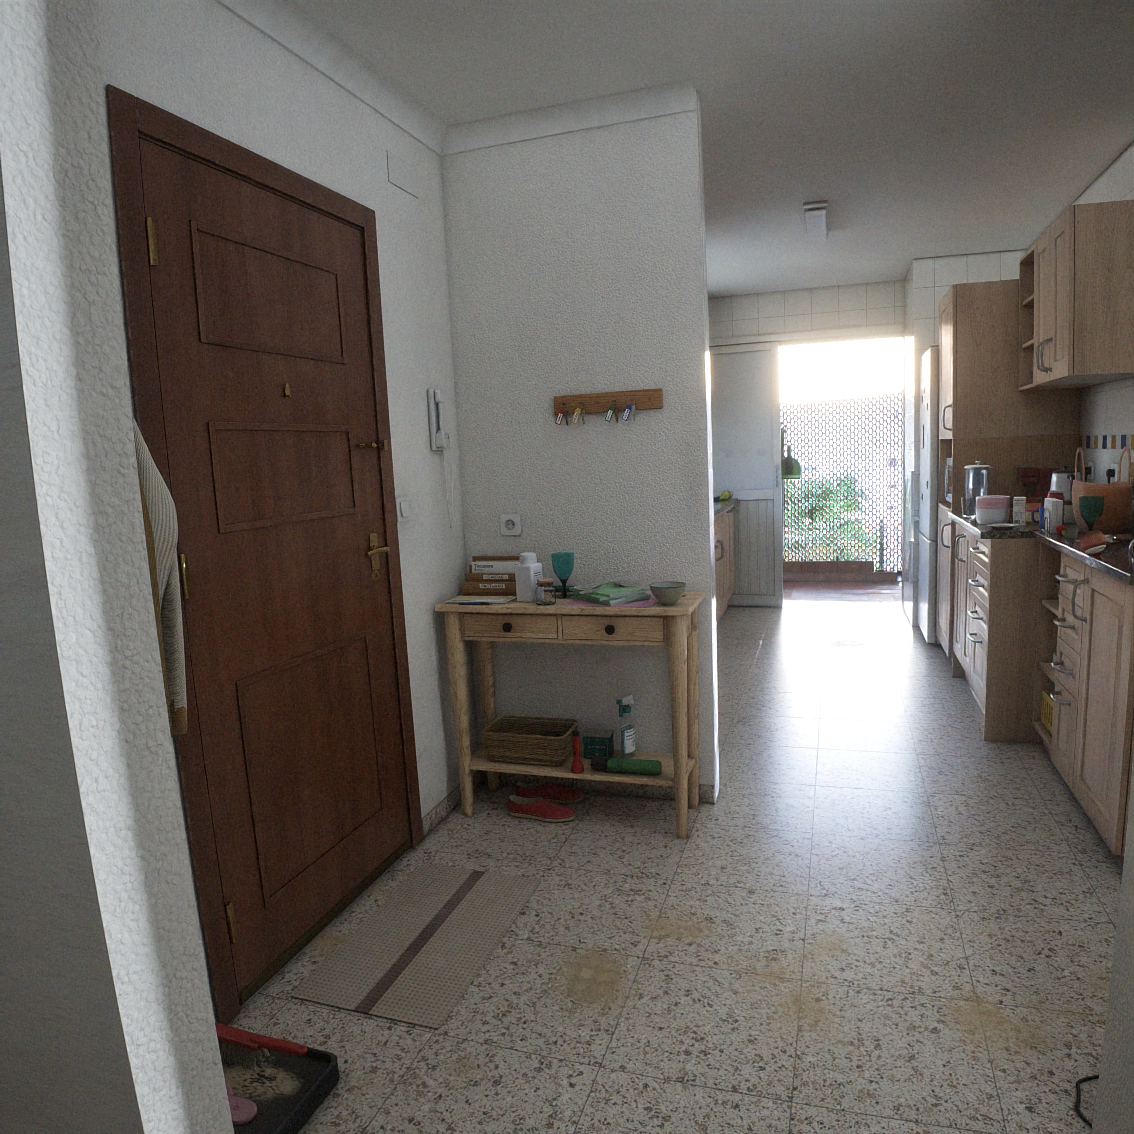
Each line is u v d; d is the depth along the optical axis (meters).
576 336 2.850
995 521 3.472
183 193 1.735
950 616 4.314
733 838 2.669
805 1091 1.571
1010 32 2.240
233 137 1.882
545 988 1.947
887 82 2.577
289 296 2.097
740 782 3.120
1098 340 3.019
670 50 2.329
